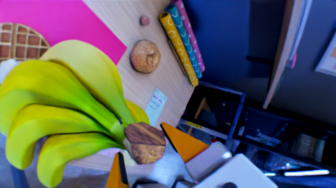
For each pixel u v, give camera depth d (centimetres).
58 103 8.8
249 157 155.6
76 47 10.2
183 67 69.5
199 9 58.4
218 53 78.3
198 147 8.0
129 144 8.6
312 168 126.9
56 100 8.4
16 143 10.8
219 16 56.6
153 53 45.2
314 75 51.6
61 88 8.3
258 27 50.9
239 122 123.1
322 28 34.1
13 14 17.5
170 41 56.3
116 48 38.9
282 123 84.7
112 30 36.2
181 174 418.3
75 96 8.7
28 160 13.9
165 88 63.7
